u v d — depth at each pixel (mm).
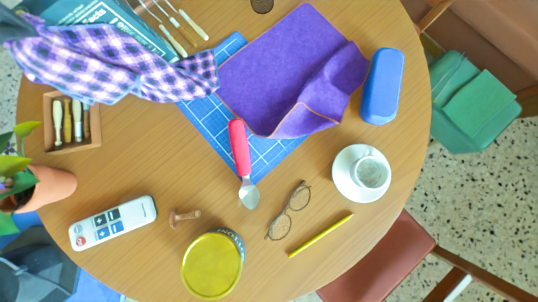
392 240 629
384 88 375
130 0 464
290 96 415
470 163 1121
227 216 386
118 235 385
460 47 1015
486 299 1017
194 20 452
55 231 389
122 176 402
